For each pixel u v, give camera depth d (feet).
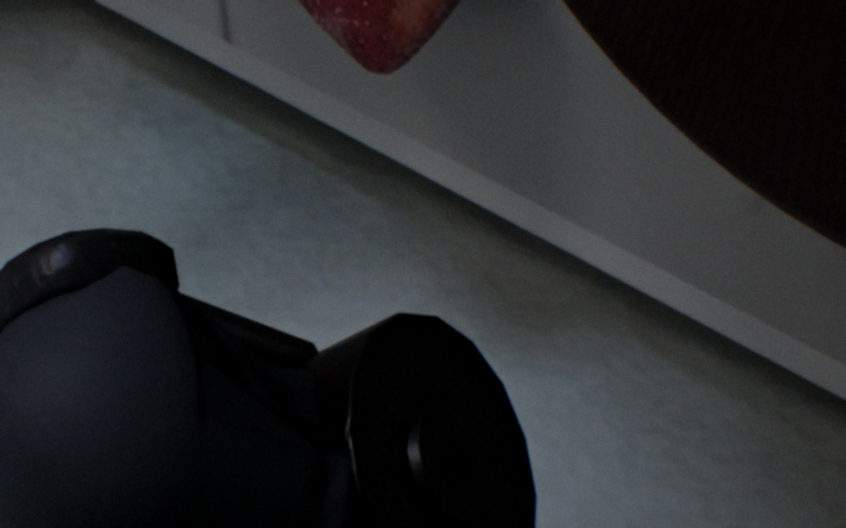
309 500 0.294
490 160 1.122
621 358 1.156
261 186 1.268
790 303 1.030
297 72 1.193
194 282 1.230
